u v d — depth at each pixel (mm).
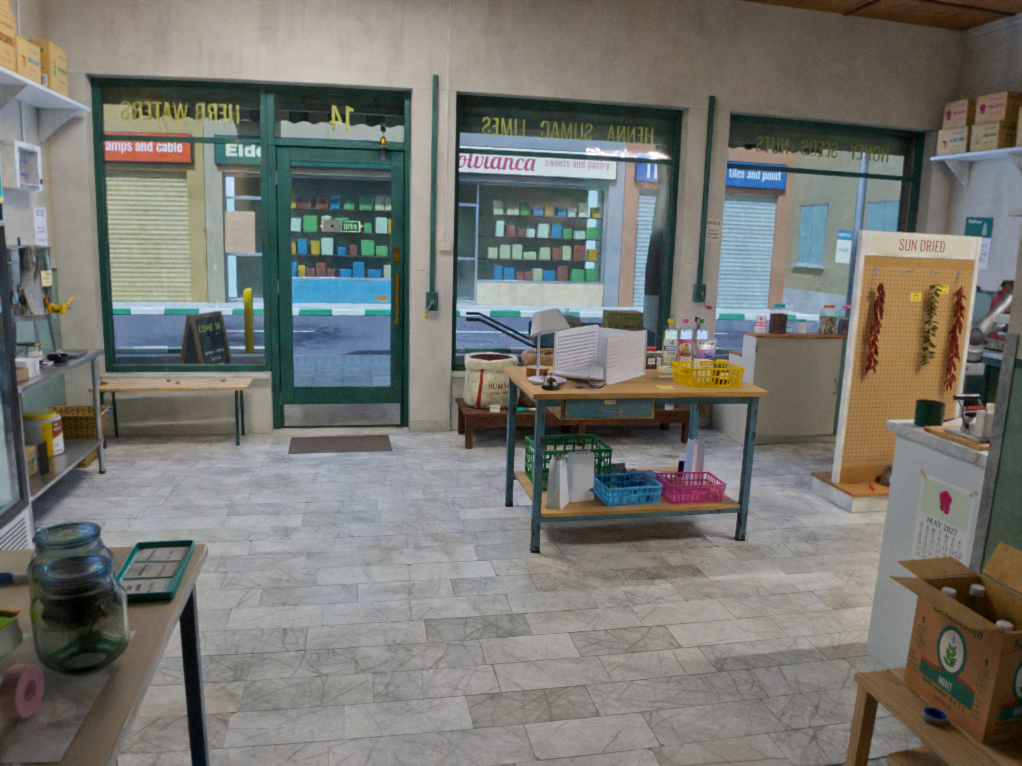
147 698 2392
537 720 2367
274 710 2367
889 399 4447
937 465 2462
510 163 16559
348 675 2581
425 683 2551
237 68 5141
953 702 1694
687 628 2971
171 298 15915
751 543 3846
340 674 2584
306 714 2355
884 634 2714
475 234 17023
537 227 17517
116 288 15664
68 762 881
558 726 2339
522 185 16948
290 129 15640
